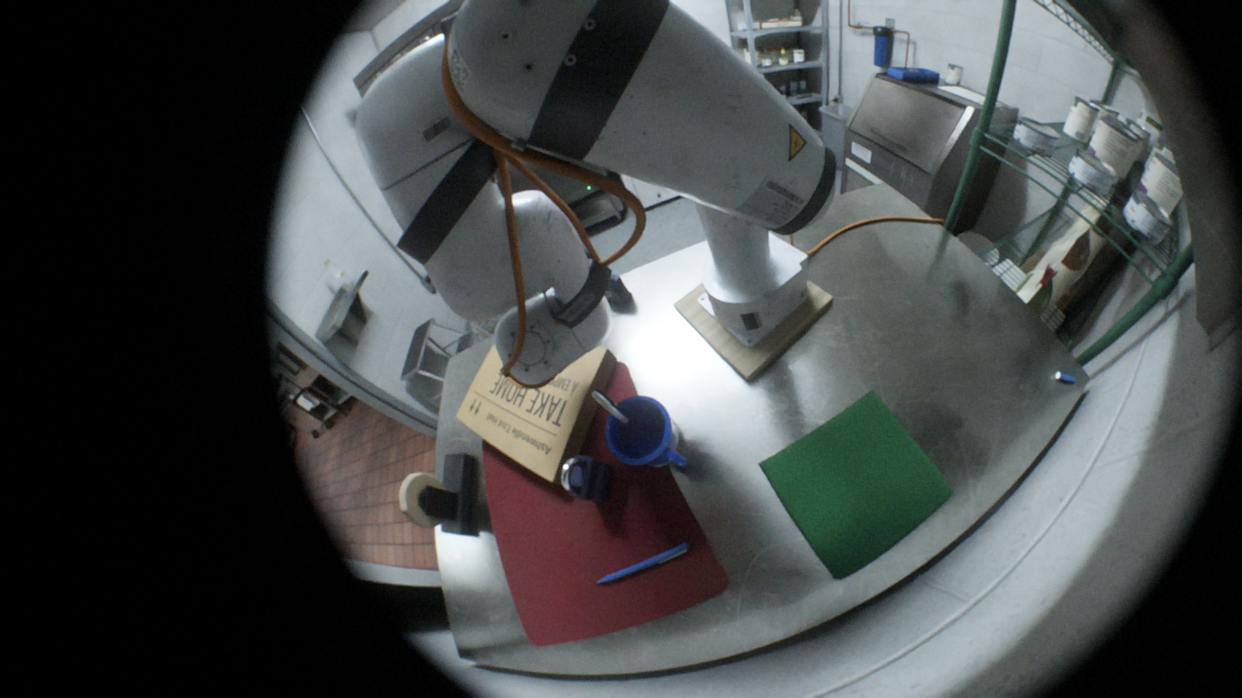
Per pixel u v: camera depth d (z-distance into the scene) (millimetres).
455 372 445
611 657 163
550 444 318
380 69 501
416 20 687
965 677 55
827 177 196
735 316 404
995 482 265
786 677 132
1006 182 1301
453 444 341
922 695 57
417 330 1104
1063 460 224
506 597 190
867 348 418
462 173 114
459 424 368
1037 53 749
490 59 51
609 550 260
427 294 1350
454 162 108
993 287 458
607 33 67
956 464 293
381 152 66
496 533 251
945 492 267
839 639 173
